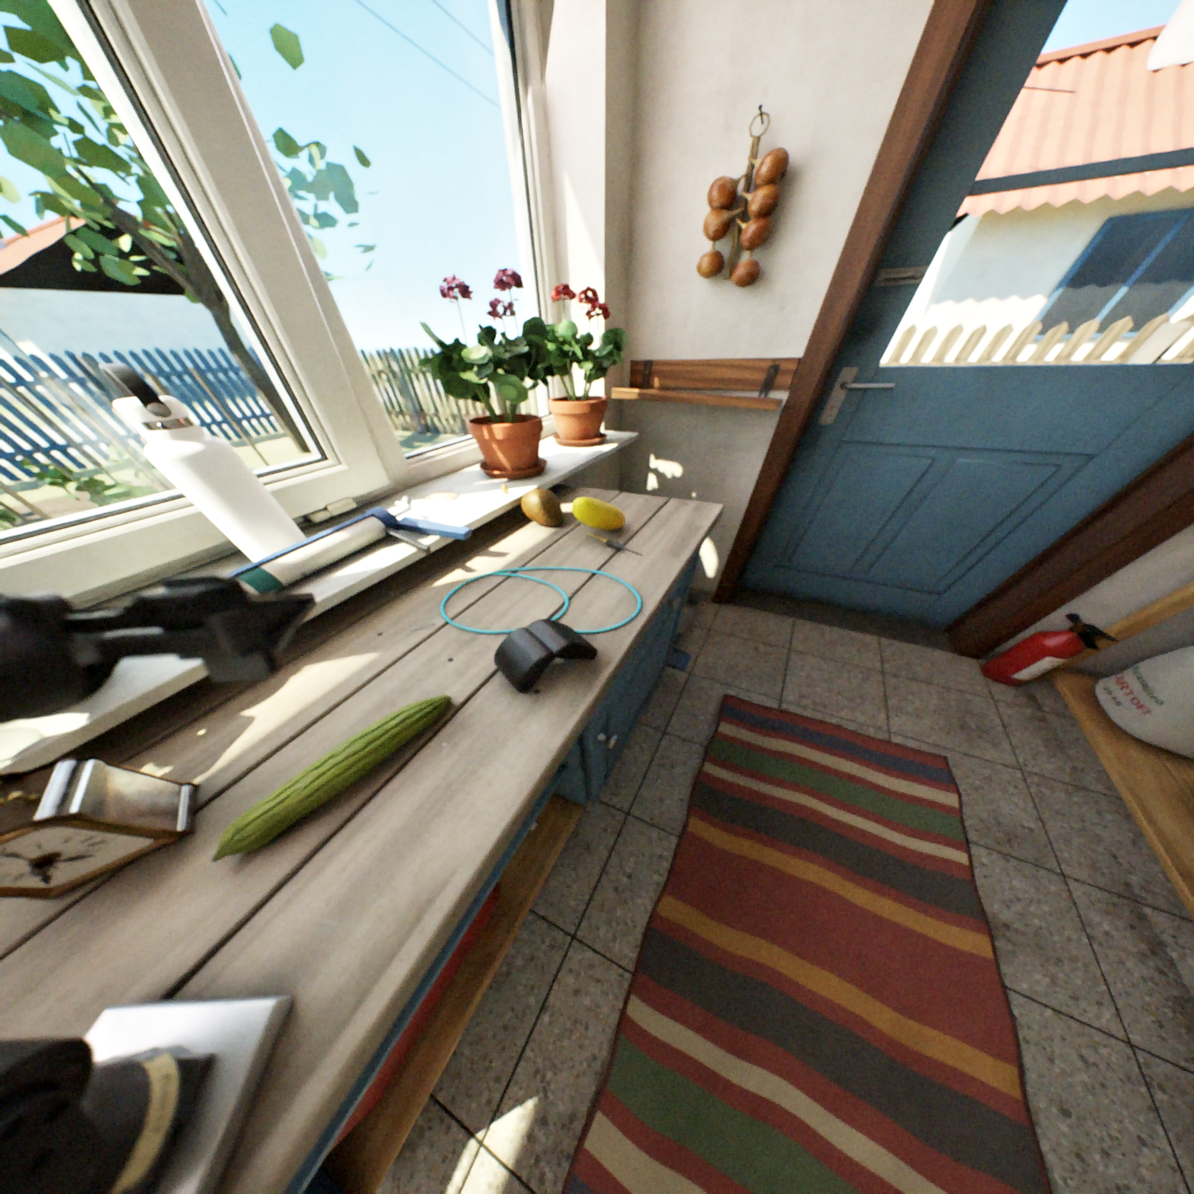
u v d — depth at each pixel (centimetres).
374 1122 54.3
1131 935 73.6
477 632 46.1
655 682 116.7
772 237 81.1
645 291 97.2
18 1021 20.3
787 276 84.5
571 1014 67.7
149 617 13.7
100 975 21.7
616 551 62.5
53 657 12.8
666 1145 56.1
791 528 143.6
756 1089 60.0
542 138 73.9
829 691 125.5
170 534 46.1
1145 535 90.6
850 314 84.5
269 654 15.7
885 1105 58.1
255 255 40.9
